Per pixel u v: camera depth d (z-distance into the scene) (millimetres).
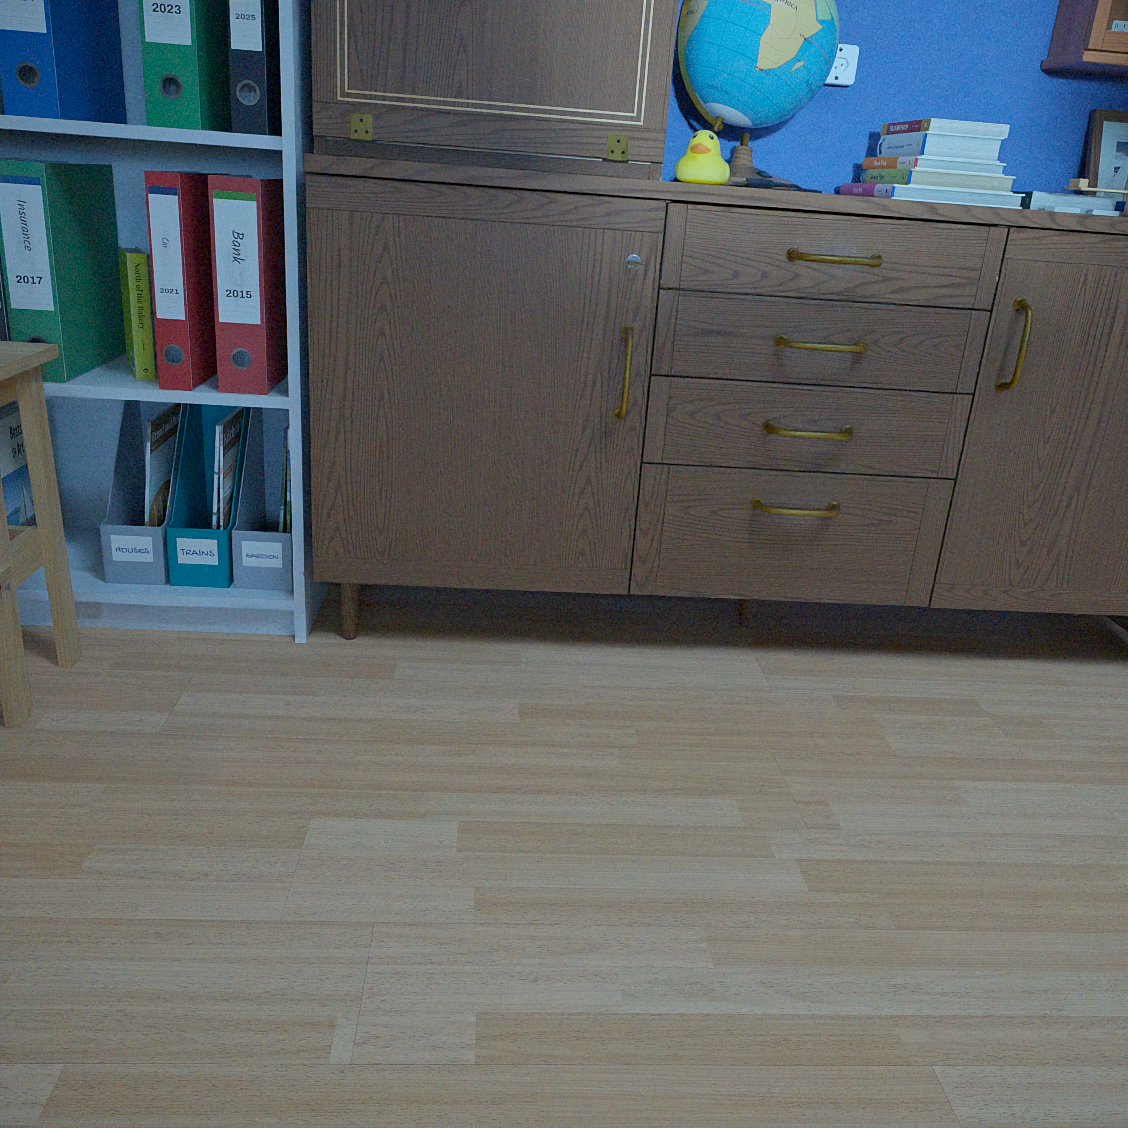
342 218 1481
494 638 1837
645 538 1688
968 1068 996
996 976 1118
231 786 1349
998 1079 986
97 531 1976
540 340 1562
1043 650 1965
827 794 1435
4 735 1425
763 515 1687
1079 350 1622
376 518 1646
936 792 1461
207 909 1127
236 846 1233
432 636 1826
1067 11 1755
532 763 1455
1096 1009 1082
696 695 1687
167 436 1783
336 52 1462
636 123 1521
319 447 1599
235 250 1548
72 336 1624
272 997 1016
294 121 1472
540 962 1088
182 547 1733
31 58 1443
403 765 1426
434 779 1399
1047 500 1710
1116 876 1305
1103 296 1593
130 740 1436
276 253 1652
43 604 1740
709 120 1621
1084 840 1375
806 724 1621
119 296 1822
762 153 1841
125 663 1648
